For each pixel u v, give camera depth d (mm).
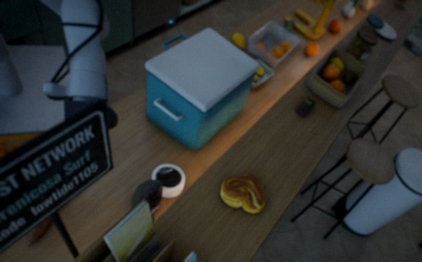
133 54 2583
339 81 1359
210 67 1103
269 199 1042
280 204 1047
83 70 629
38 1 1712
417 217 2752
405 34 1963
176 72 1039
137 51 2613
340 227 2428
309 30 1867
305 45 1818
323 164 2689
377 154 1821
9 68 1091
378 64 1683
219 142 1281
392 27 1950
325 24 2005
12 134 1105
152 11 2504
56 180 470
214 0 3250
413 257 2522
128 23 2367
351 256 2333
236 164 1067
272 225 999
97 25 624
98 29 621
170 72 1031
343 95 1319
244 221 973
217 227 934
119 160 1101
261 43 1626
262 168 1095
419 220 2743
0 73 1081
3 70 1078
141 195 960
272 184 1076
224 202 982
